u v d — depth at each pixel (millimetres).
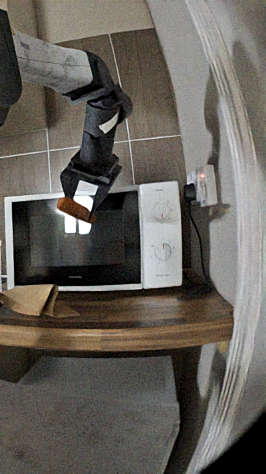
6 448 212
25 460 191
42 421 259
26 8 1129
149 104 1000
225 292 468
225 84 363
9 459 194
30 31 1131
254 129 306
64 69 411
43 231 786
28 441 223
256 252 309
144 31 1023
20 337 500
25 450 207
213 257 589
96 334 446
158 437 186
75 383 726
